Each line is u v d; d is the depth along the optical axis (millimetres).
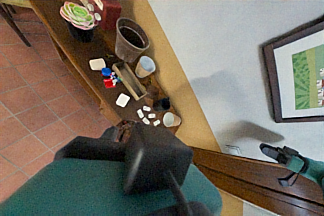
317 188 664
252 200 874
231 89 399
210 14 298
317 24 175
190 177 51
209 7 288
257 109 379
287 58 243
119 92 427
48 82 718
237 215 897
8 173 489
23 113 589
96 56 382
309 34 191
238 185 1046
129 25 395
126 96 419
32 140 598
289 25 212
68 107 788
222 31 306
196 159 1646
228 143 595
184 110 668
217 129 584
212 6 282
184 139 921
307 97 258
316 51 201
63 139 725
